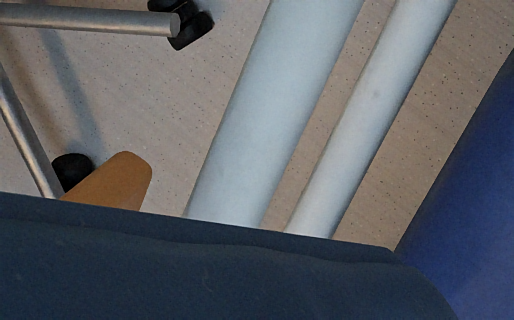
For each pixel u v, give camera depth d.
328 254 0.083
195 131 1.215
